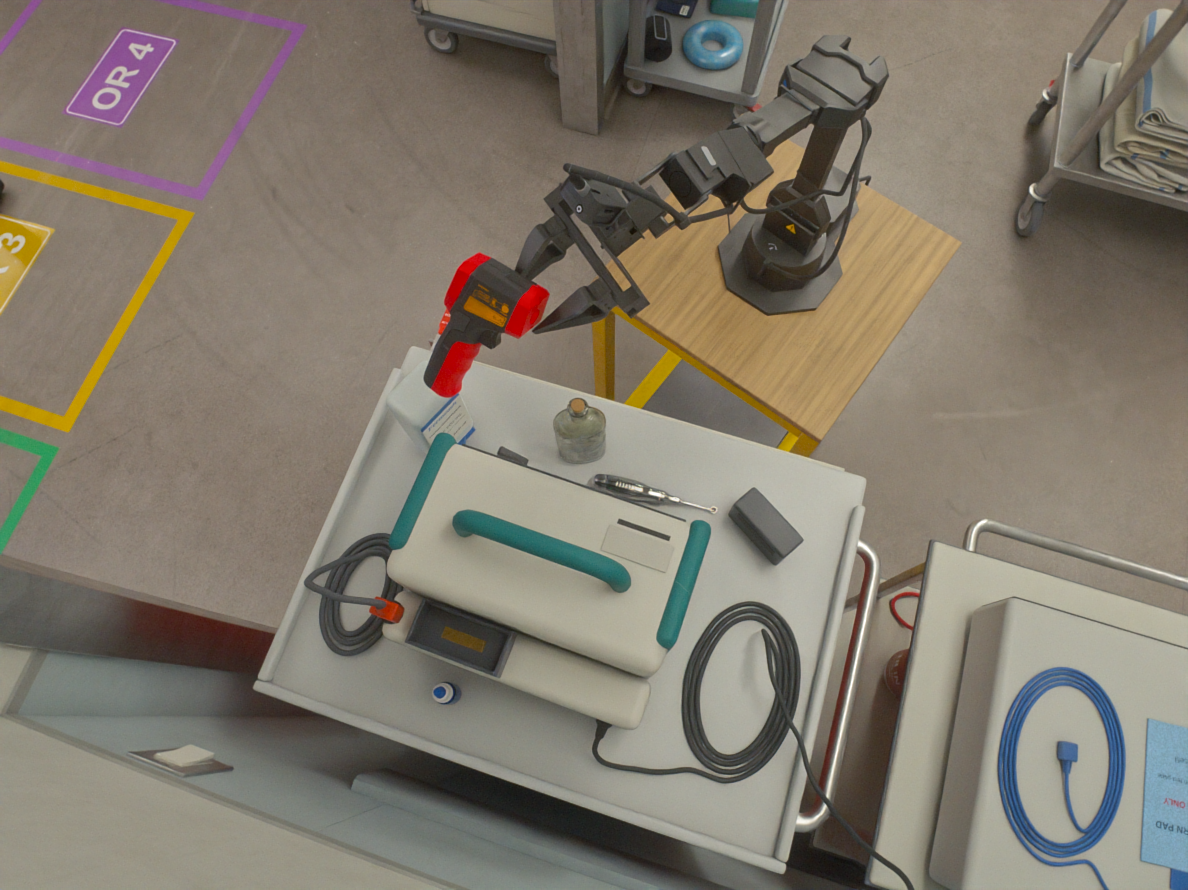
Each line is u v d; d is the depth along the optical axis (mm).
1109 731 990
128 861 520
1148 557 2049
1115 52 2643
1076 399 2204
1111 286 2328
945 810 1052
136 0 2753
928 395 2210
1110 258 2361
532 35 2412
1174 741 986
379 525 1088
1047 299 2313
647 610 800
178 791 729
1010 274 2343
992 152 2496
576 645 797
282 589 2036
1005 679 1019
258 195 2456
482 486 846
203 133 2542
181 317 2310
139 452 2167
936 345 2263
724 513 1091
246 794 802
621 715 842
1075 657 1026
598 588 808
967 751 1042
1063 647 1031
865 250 1333
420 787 1073
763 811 963
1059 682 1013
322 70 2627
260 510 2109
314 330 2292
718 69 2427
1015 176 2464
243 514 2105
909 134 2521
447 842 897
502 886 786
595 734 955
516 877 842
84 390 2231
